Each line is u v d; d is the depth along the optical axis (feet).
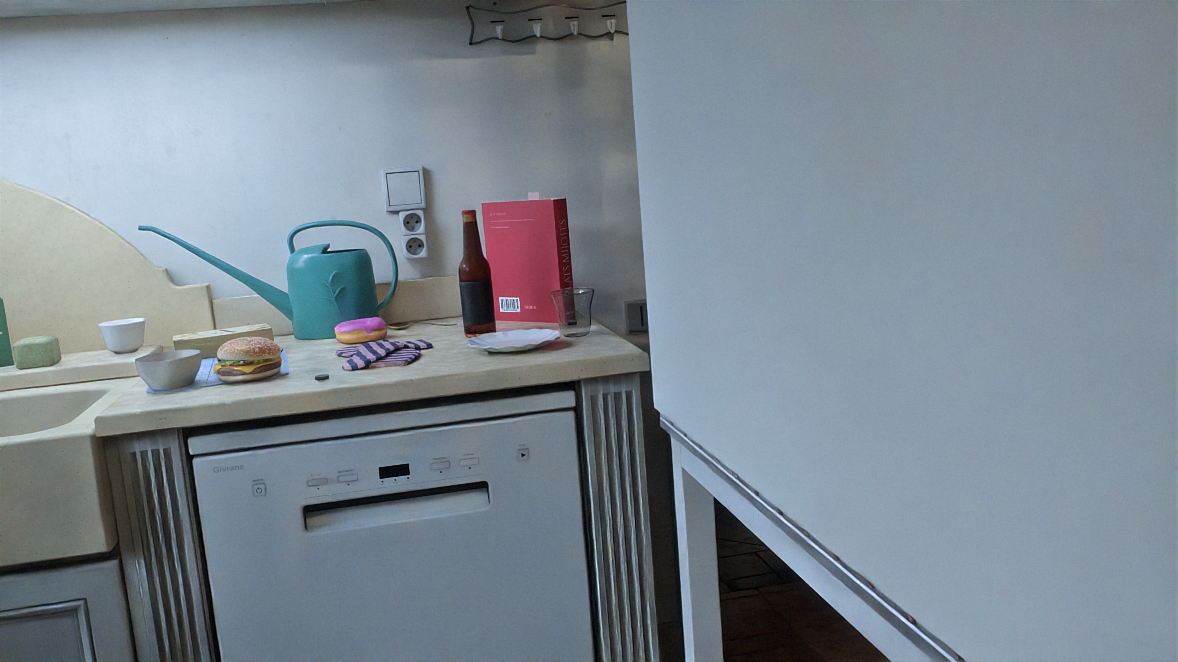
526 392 5.292
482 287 6.023
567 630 5.436
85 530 4.755
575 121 7.076
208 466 4.933
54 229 6.407
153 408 4.781
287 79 6.653
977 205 1.708
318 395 4.910
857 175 2.123
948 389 1.861
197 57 6.524
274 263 6.802
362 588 5.175
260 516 5.018
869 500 2.232
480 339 5.719
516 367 5.100
